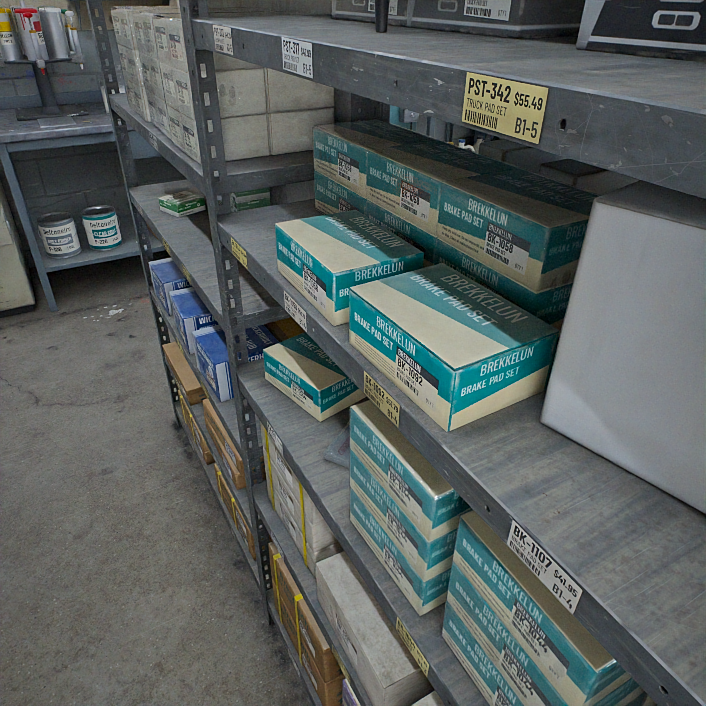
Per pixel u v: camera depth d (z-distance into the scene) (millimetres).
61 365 2532
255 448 1226
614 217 378
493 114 320
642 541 390
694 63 352
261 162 977
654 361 394
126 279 3263
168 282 1663
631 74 309
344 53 442
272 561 1316
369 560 726
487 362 465
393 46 438
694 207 367
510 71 318
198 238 1370
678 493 416
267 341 1390
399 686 832
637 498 422
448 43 461
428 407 498
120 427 2182
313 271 641
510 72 314
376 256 631
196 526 1787
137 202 1597
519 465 450
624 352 408
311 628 1146
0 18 2481
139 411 2263
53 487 1923
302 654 1293
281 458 1054
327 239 671
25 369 2506
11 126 2599
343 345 598
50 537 1750
